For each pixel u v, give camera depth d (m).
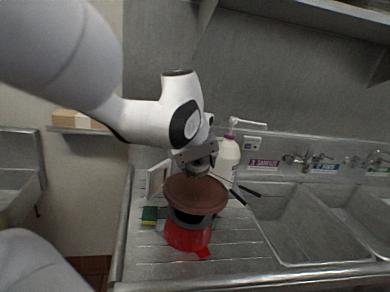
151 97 1.009
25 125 0.973
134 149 1.085
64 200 1.194
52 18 0.159
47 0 0.154
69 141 1.043
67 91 0.202
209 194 0.688
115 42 0.223
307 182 1.315
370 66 1.131
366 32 0.869
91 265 1.468
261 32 0.959
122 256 0.642
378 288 0.945
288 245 1.226
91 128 0.927
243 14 0.913
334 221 1.023
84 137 1.046
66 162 1.091
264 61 1.022
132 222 0.804
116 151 1.111
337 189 1.364
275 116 1.174
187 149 0.563
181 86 0.417
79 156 1.088
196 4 0.866
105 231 1.353
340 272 0.712
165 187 0.684
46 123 0.985
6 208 0.788
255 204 1.298
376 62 1.126
